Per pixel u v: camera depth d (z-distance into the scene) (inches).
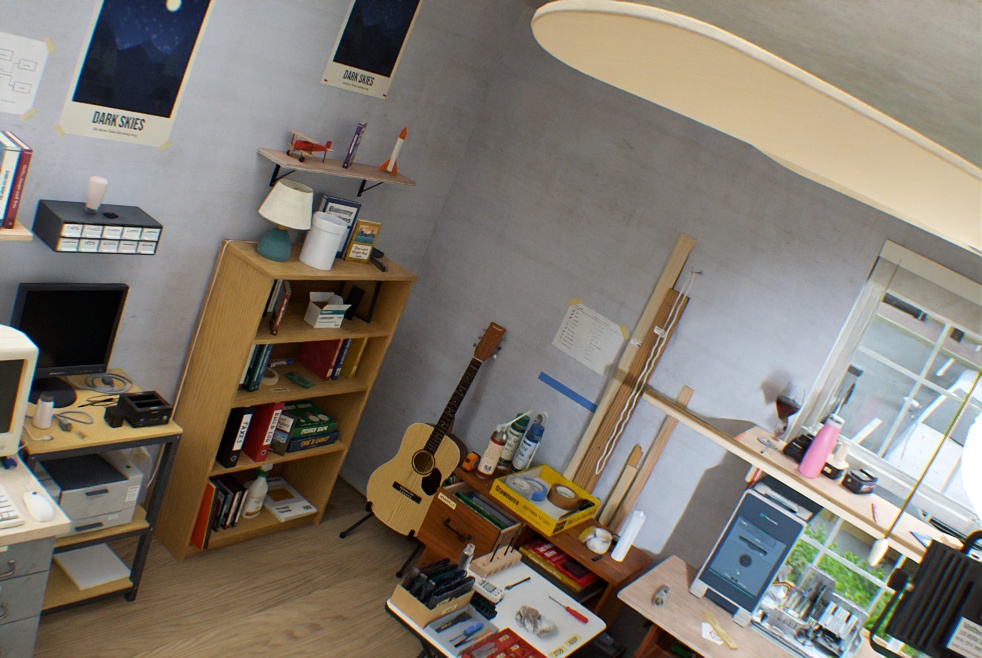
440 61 141.14
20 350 82.04
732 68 13.05
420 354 162.82
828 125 14.15
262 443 132.05
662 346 134.53
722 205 131.43
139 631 111.37
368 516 156.68
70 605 106.89
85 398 106.69
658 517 136.67
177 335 124.45
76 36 91.62
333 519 157.51
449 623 97.90
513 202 151.95
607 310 142.06
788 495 110.83
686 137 134.62
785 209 126.01
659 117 137.10
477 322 155.92
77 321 102.00
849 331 122.51
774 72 12.44
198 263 121.51
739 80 13.55
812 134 15.15
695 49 12.79
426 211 157.03
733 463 130.05
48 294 97.01
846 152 15.47
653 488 137.25
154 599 118.63
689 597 110.26
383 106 135.93
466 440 157.08
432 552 140.30
